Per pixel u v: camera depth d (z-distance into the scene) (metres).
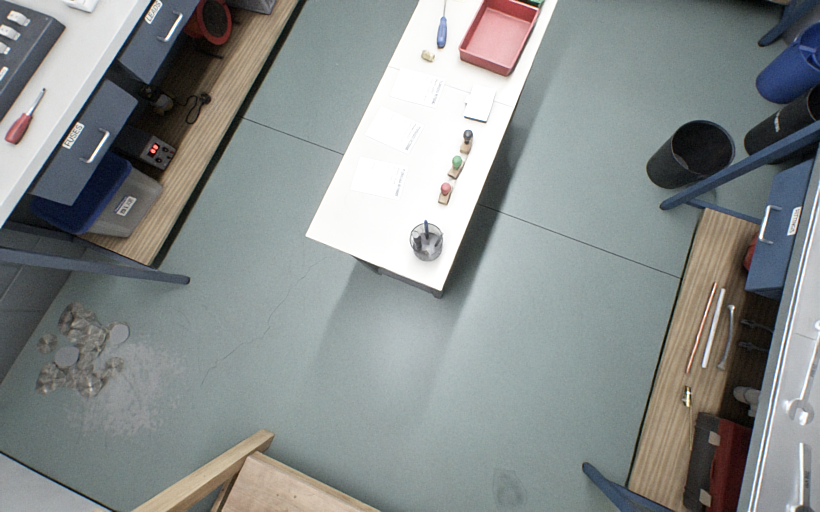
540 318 1.792
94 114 1.185
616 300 1.795
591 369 1.734
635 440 1.664
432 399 1.734
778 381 0.896
